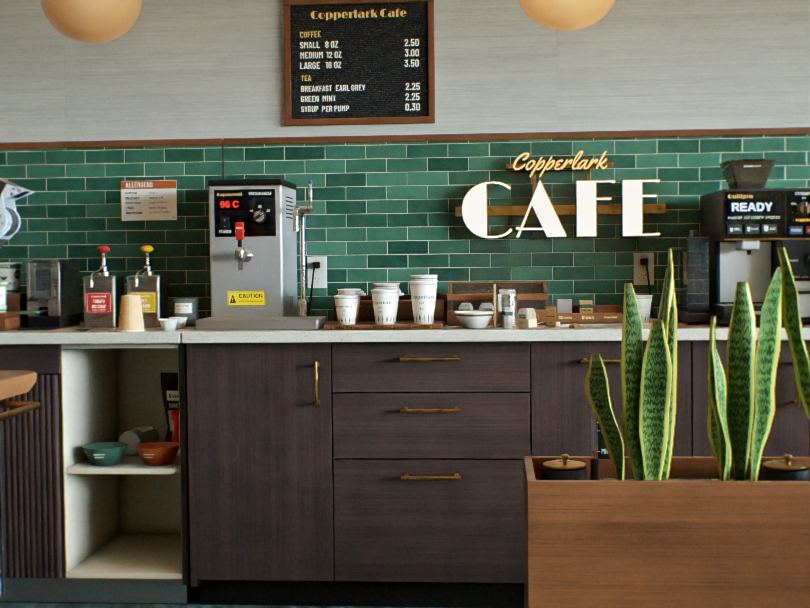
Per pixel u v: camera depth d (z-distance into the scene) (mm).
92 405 4163
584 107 4284
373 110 4326
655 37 4256
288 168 4364
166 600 3932
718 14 4236
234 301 4035
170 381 4322
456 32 4309
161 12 4389
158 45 4394
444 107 4322
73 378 3978
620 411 3721
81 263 4437
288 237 4141
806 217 3770
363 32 4318
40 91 4434
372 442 3784
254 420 3811
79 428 4032
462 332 3705
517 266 4314
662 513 2299
